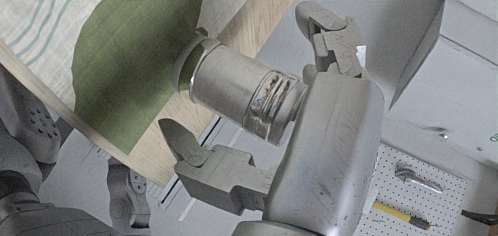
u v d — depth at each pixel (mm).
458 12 629
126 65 186
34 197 258
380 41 917
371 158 129
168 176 315
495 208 934
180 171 157
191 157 164
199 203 1067
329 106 138
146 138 245
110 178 427
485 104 629
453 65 613
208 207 1058
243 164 155
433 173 1045
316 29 211
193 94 235
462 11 630
